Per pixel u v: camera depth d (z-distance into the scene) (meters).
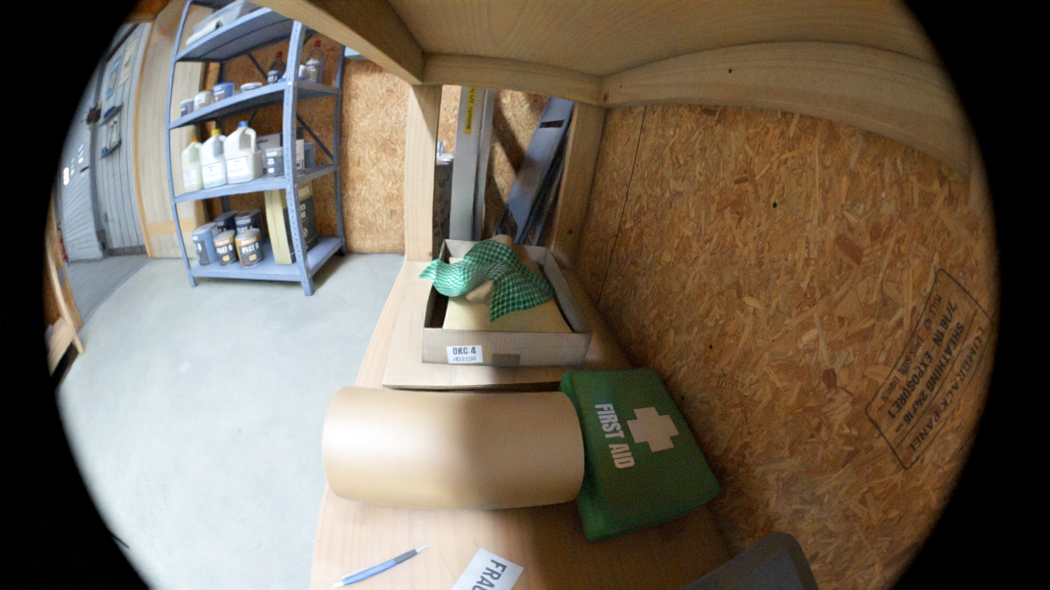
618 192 0.705
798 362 0.232
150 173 0.696
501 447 0.268
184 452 0.314
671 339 0.490
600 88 0.688
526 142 1.298
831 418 0.169
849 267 0.171
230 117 0.873
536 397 0.336
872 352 0.134
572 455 0.275
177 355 0.543
